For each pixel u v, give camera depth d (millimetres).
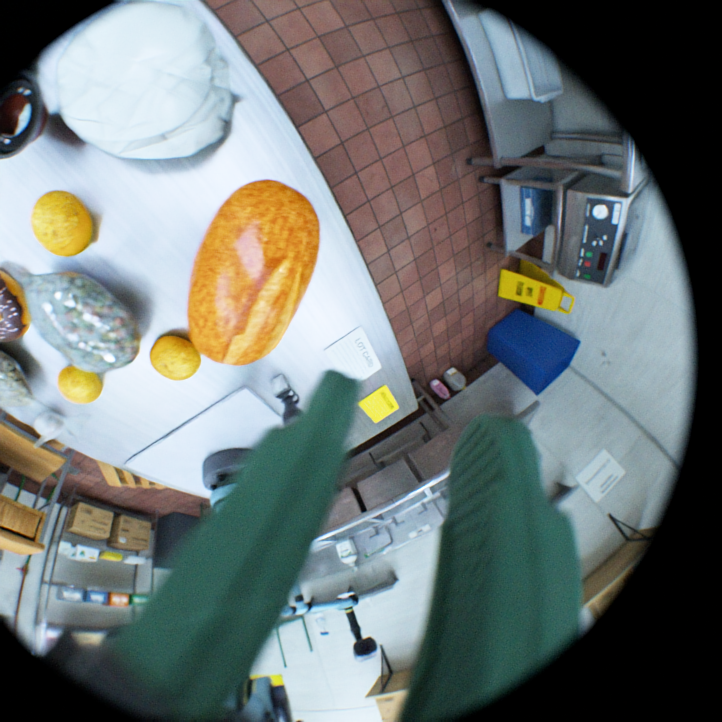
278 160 210
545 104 572
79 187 166
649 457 750
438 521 1604
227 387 385
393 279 1359
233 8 391
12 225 154
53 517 1635
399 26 497
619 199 412
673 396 574
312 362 400
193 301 230
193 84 106
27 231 166
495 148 749
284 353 373
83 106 88
